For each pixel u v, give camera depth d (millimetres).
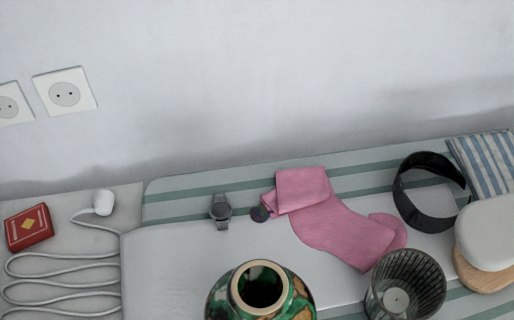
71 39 529
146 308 565
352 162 720
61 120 640
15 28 491
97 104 625
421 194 671
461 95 737
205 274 601
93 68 575
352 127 765
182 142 729
